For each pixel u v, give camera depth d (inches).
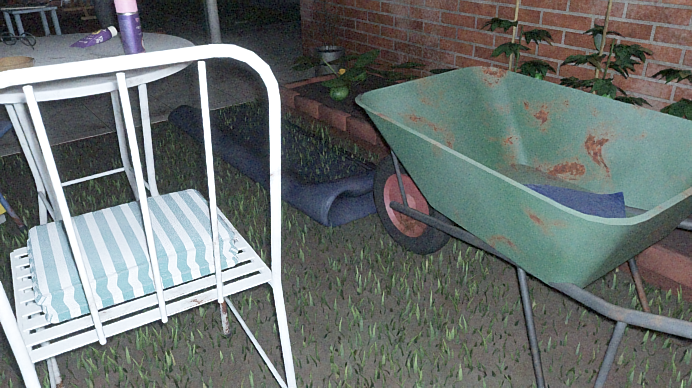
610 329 61.97
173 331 61.22
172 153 110.21
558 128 64.25
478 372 56.71
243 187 95.91
